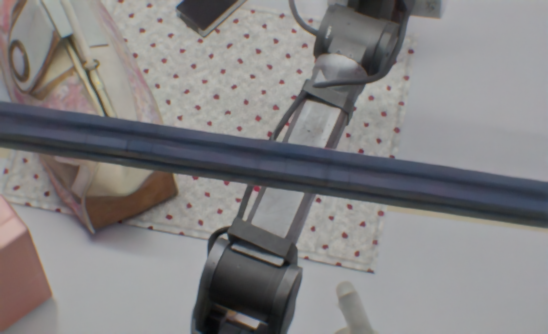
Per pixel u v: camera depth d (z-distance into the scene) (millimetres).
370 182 763
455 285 1741
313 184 776
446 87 1868
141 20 1909
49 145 786
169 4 1921
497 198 759
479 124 1843
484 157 1822
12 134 776
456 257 1758
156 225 1771
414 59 1883
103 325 1715
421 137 1834
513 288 1740
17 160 1812
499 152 1825
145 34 1899
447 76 1876
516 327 1716
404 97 1857
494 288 1739
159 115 1737
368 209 1783
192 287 1738
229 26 1905
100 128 779
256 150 773
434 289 1738
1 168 1811
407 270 1750
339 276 1746
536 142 1832
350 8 1443
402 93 1859
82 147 776
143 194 1742
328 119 1360
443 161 1819
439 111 1852
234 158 769
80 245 1763
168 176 1749
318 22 1909
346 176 764
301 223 1324
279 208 1315
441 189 761
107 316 1721
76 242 1765
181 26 1905
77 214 1732
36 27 1652
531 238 1770
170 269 1749
